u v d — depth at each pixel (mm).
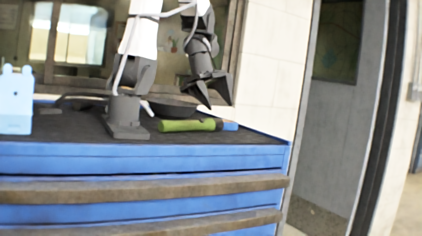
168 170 627
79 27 5862
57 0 972
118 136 602
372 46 2105
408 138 2184
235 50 1335
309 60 1505
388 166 2091
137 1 669
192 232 617
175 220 629
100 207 552
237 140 739
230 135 788
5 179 463
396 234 2621
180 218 639
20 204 480
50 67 1005
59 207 515
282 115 1493
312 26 1478
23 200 451
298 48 1470
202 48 896
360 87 2190
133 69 667
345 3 2665
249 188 667
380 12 2040
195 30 896
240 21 1321
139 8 667
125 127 659
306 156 2580
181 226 608
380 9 2038
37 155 501
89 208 543
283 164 776
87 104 876
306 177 2570
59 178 512
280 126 1499
